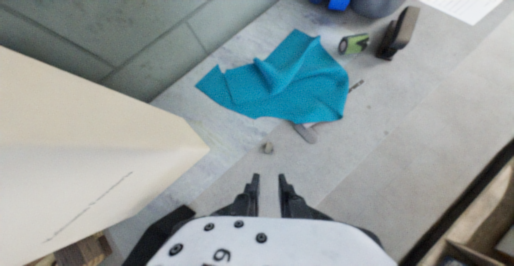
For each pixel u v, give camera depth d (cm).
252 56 40.1
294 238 5.6
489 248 80.9
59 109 11.9
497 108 109.0
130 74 31.9
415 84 32.9
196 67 41.5
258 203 12.1
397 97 32.6
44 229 15.7
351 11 40.3
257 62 35.0
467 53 33.4
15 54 12.8
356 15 39.7
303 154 31.8
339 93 33.2
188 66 40.6
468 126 108.2
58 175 11.9
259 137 33.9
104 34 24.4
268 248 5.1
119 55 28.0
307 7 42.5
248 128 34.8
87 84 17.5
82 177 13.8
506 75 114.3
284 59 38.3
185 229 6.4
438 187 100.6
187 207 30.9
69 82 15.4
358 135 31.5
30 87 11.5
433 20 36.6
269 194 30.5
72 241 21.9
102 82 29.5
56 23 20.3
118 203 22.9
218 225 6.6
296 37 39.8
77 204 16.3
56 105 12.0
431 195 99.8
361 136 31.4
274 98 35.8
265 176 31.6
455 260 77.9
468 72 118.4
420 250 91.7
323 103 33.5
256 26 42.8
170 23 29.8
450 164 103.2
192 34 34.6
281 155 32.3
